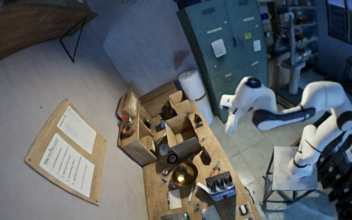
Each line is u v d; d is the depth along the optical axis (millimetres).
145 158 1237
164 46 1835
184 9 1208
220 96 2016
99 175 680
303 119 374
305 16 1741
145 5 1403
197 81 1938
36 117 395
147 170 1238
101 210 540
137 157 1202
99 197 579
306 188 623
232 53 1644
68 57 776
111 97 1336
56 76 609
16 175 187
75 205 408
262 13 1763
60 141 504
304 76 2373
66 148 528
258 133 1991
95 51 1302
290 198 1124
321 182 995
